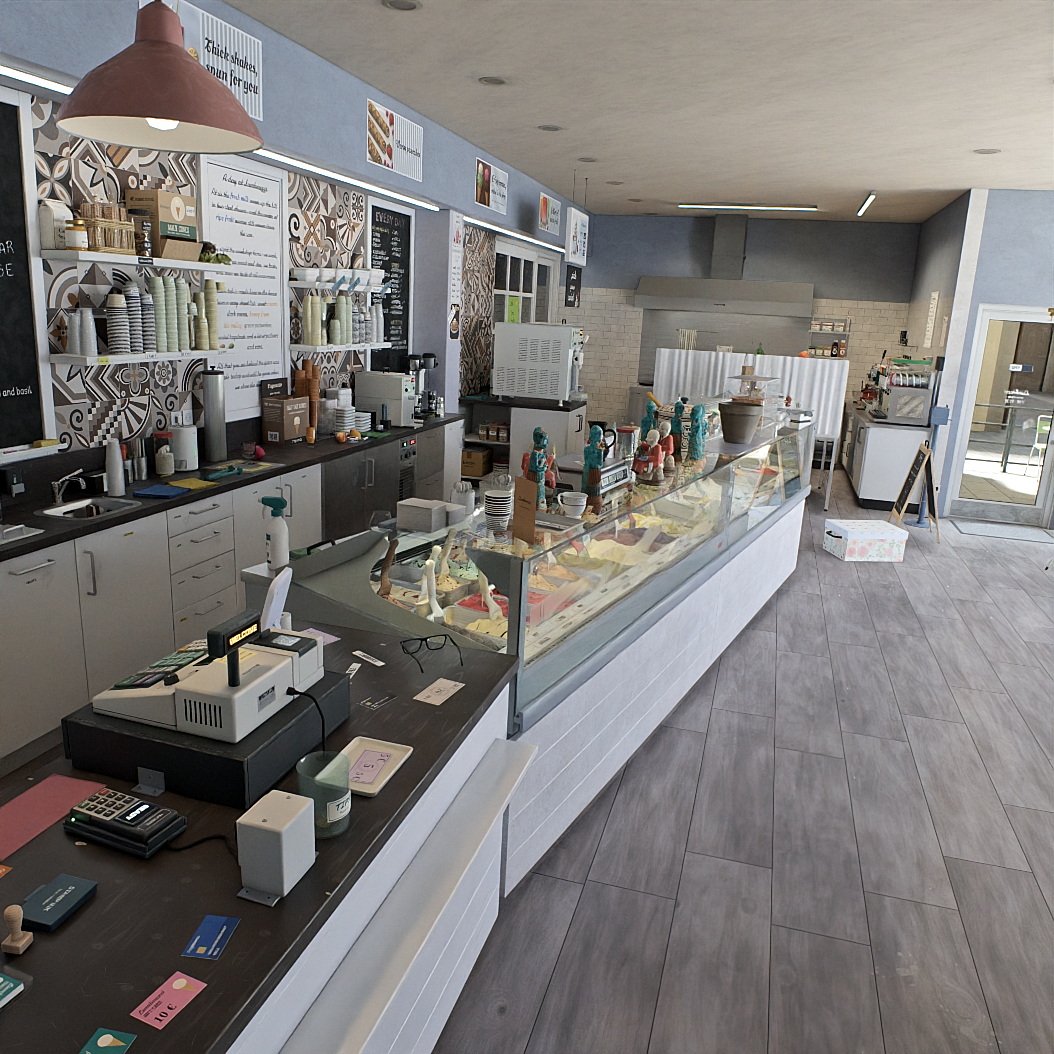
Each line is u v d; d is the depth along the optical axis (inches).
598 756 122.86
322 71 187.36
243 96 161.62
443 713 77.14
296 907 51.33
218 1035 41.90
